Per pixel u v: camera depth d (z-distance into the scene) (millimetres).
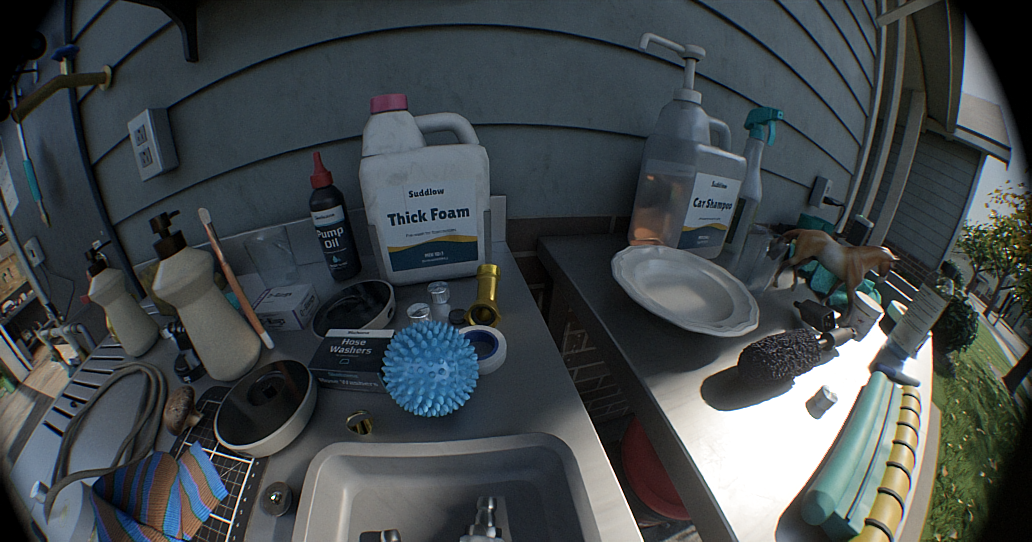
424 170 253
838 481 70
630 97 350
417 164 249
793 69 302
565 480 121
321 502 103
